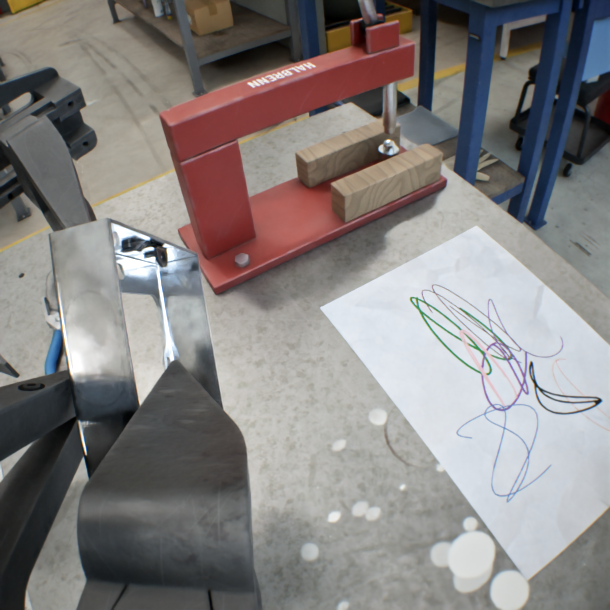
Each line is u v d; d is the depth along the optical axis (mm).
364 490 353
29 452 104
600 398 355
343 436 385
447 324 434
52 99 208
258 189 609
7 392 95
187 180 446
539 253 469
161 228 591
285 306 481
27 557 88
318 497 356
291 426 398
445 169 580
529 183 1308
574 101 1195
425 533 322
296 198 566
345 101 1646
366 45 433
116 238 122
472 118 1025
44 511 96
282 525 346
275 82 423
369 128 574
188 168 438
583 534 291
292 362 439
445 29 2770
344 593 306
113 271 104
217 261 520
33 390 97
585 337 395
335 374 423
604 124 1702
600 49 1153
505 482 332
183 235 557
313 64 438
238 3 3140
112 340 104
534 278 449
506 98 2130
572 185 1665
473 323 430
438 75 2353
